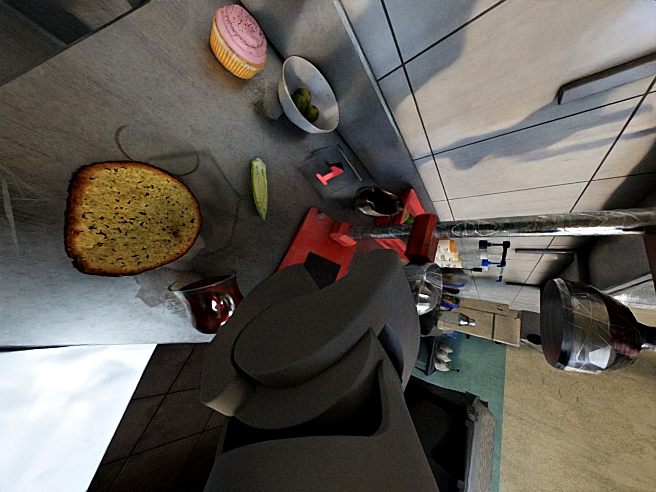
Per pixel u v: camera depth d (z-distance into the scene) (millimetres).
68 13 226
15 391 174
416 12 224
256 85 266
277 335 72
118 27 171
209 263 236
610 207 433
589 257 593
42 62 145
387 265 101
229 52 216
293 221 328
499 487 1695
